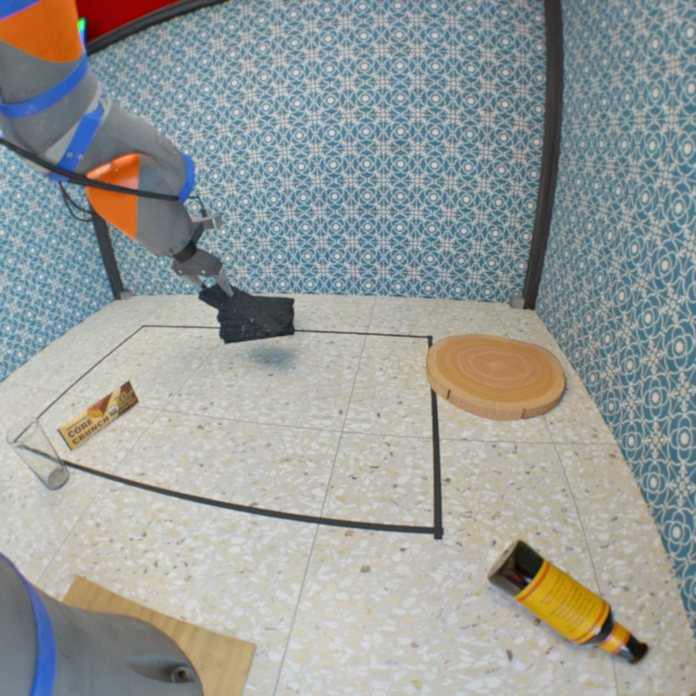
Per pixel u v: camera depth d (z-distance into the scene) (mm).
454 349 783
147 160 419
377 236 1020
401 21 650
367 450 567
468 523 438
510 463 524
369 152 881
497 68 684
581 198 670
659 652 225
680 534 318
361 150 881
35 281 856
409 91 766
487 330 914
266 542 424
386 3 622
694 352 346
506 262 995
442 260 1029
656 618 264
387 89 772
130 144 342
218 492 493
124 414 648
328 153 898
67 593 311
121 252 1167
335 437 595
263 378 751
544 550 387
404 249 1029
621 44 359
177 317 1057
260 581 375
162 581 362
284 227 1044
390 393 695
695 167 295
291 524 449
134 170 408
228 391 713
